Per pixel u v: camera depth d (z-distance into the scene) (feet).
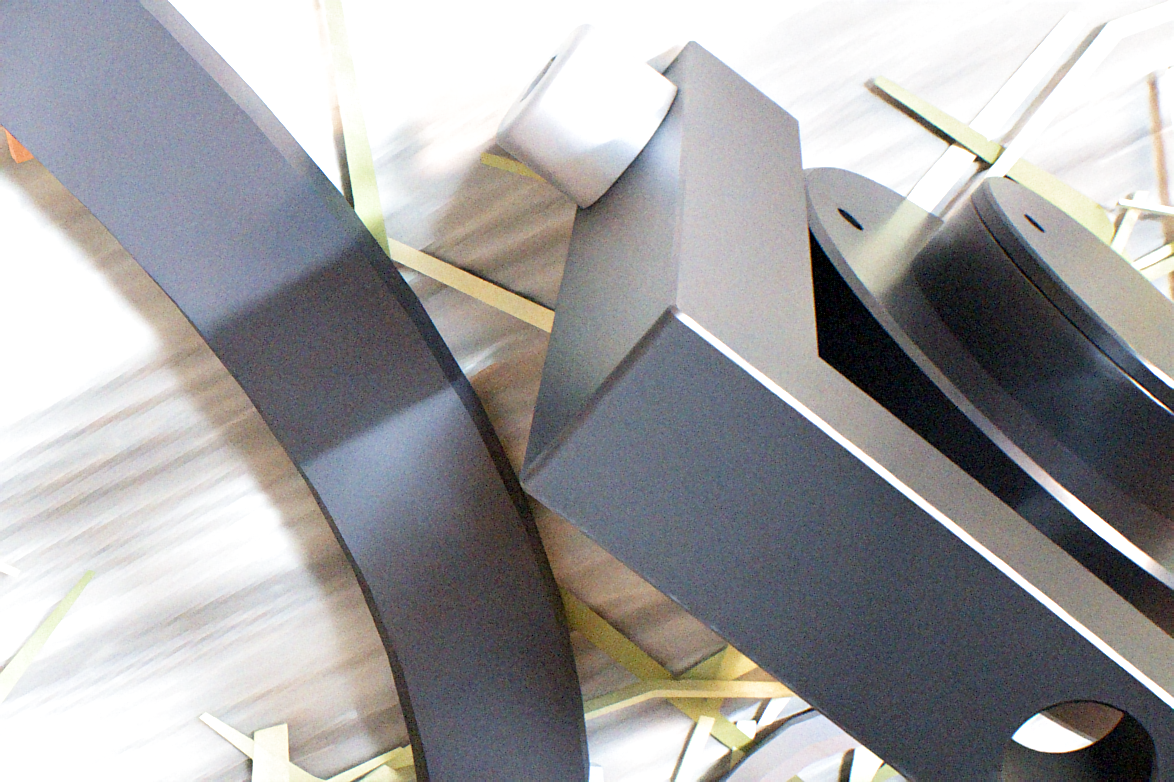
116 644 0.882
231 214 0.763
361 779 0.922
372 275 0.777
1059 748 0.940
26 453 0.835
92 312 0.806
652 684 0.898
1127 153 0.794
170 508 0.851
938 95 0.778
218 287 0.777
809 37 0.765
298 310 0.783
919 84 0.776
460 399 0.805
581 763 0.895
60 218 0.787
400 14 0.754
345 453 0.814
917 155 0.790
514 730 0.885
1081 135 0.789
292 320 0.785
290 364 0.794
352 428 0.809
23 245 0.791
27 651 0.876
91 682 0.890
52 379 0.819
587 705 0.904
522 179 0.788
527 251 0.803
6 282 0.798
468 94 0.770
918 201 0.798
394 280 0.786
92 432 0.832
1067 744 0.939
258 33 0.755
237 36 0.755
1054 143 0.790
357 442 0.812
